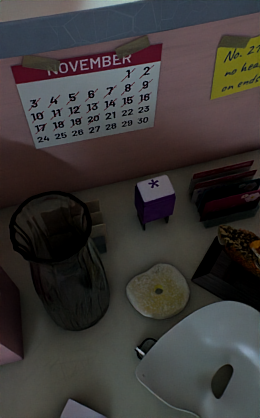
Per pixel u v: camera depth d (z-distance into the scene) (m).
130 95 0.441
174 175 0.592
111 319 0.486
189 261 0.524
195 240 0.539
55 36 0.313
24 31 0.303
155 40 0.390
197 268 0.515
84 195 0.574
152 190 0.480
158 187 0.482
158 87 0.445
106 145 0.506
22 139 0.456
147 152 0.544
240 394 0.434
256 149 0.617
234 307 0.433
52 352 0.467
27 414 0.437
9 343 0.416
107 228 0.547
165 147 0.545
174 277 0.501
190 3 0.321
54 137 0.466
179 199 0.572
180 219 0.555
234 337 0.440
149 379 0.412
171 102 0.471
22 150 0.472
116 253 0.529
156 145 0.536
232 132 0.560
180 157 0.577
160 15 0.323
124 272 0.516
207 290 0.504
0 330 0.396
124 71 0.410
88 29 0.315
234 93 0.490
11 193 0.539
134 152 0.535
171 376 0.430
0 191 0.529
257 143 0.603
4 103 0.405
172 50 0.406
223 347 0.446
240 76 0.465
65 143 0.480
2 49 0.310
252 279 0.492
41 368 0.459
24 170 0.504
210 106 0.498
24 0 0.307
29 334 0.477
